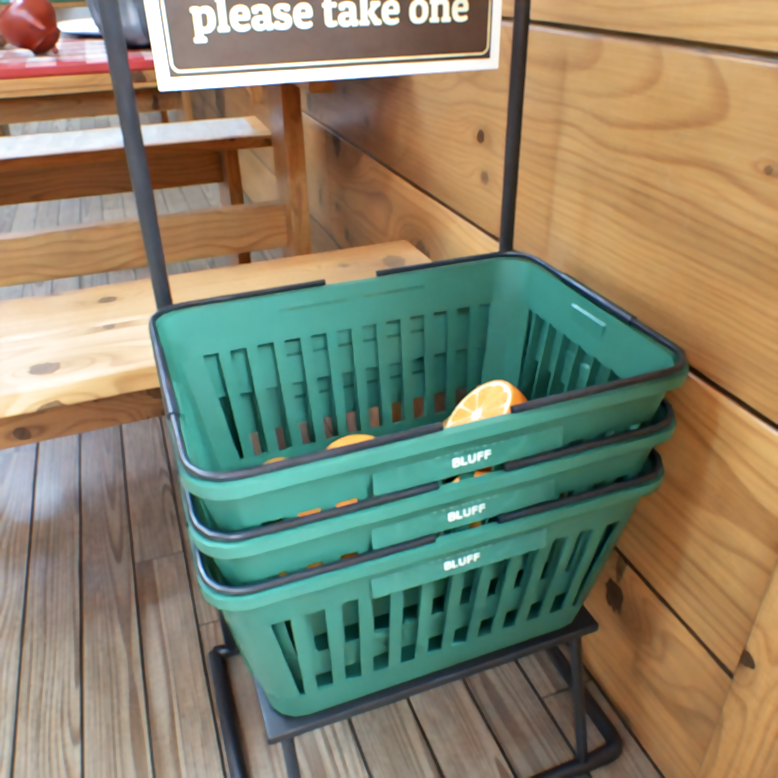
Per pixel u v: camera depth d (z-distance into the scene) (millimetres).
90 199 2999
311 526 534
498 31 718
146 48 1139
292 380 811
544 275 811
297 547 550
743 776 689
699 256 645
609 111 722
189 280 1058
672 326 697
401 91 1222
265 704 719
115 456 1437
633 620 863
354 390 854
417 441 531
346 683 692
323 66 673
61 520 1273
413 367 872
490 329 874
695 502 715
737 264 605
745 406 628
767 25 532
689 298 667
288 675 646
